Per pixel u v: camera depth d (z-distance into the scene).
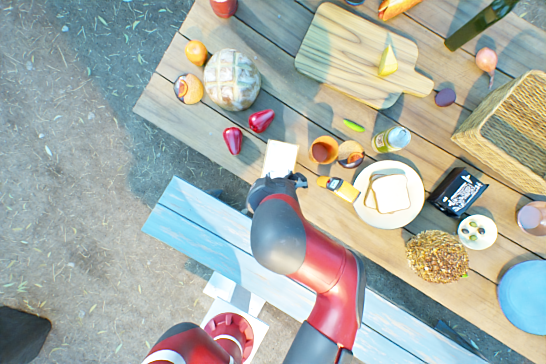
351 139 0.796
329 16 0.765
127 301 1.572
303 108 0.792
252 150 0.795
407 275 0.813
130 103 1.531
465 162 0.809
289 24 0.783
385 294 1.587
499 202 0.808
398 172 0.793
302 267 0.356
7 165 1.539
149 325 1.579
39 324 1.511
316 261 0.358
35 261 1.559
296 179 0.618
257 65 0.786
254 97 0.746
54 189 1.546
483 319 0.819
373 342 1.132
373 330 1.134
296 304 1.124
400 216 0.797
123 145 1.539
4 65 1.519
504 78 0.795
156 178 1.549
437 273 0.696
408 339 1.133
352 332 0.363
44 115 1.531
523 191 0.807
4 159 1.538
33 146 1.537
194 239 1.109
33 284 1.564
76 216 1.551
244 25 0.781
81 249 1.558
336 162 0.799
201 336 0.680
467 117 0.798
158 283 1.571
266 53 0.785
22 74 1.522
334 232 0.806
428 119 0.797
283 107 0.791
